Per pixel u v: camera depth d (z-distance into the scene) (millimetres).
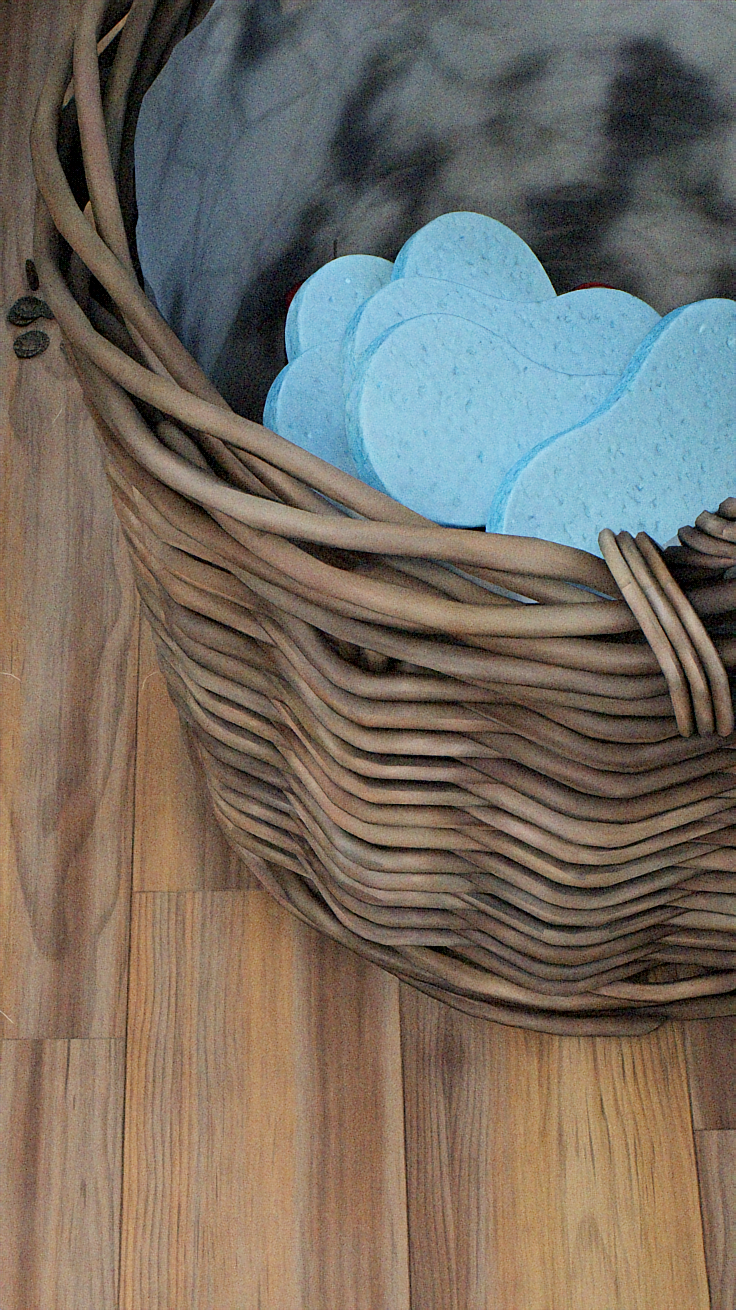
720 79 1052
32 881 1170
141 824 1180
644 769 811
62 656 1238
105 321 843
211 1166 1082
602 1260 1039
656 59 1052
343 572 756
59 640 1244
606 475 997
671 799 851
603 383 1009
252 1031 1115
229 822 1115
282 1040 1111
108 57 918
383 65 1034
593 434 991
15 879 1172
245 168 1015
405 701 842
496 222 1057
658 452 1011
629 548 711
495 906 995
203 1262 1059
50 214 856
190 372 791
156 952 1142
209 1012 1123
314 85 1014
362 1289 1045
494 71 1060
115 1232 1071
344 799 937
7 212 1409
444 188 1114
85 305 838
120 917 1154
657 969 1108
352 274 1048
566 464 985
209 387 790
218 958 1137
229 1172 1080
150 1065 1112
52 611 1254
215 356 1067
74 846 1178
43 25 1489
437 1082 1091
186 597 896
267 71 986
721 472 1032
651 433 1008
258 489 804
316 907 1109
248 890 1155
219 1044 1113
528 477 974
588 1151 1066
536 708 798
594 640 762
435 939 1058
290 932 1140
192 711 1015
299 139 1032
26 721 1220
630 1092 1078
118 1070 1112
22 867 1175
